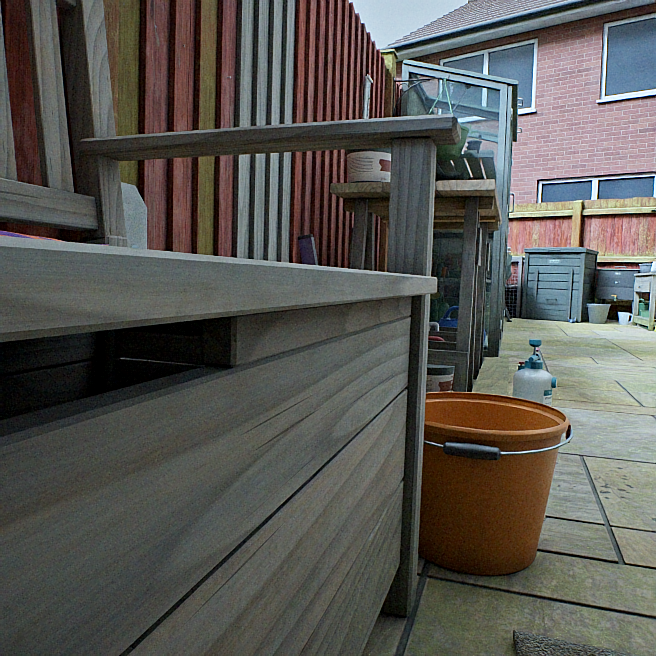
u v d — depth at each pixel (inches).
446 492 32.46
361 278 13.24
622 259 284.16
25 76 32.94
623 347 161.55
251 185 62.62
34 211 28.19
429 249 27.39
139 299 5.40
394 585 28.33
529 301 281.51
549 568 33.76
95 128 32.36
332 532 16.35
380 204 80.26
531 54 358.53
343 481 17.18
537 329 217.87
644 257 278.41
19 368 27.81
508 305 291.39
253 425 10.83
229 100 56.61
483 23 358.88
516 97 127.14
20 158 32.94
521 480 31.58
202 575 9.24
